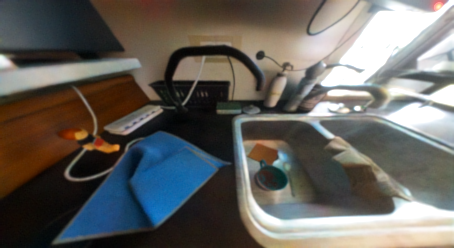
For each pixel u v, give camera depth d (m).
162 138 0.275
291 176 0.353
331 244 0.127
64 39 0.101
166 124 0.329
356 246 0.126
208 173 0.195
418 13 0.166
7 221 0.142
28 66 0.088
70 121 0.237
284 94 0.483
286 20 0.279
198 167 0.203
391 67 0.531
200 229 0.138
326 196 0.289
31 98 0.191
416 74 0.337
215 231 0.136
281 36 0.307
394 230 0.145
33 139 0.191
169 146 0.253
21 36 0.080
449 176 0.263
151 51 0.328
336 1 0.254
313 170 0.342
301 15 0.272
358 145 0.442
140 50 0.325
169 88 0.307
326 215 0.173
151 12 0.260
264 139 0.486
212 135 0.289
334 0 0.253
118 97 0.342
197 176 0.191
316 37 0.311
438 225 0.151
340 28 0.296
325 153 0.304
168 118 0.357
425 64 0.469
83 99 0.244
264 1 0.251
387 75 0.390
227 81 0.407
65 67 0.098
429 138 0.296
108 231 0.134
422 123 0.351
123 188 0.176
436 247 0.127
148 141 0.261
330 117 0.395
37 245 0.125
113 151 0.240
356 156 0.231
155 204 0.149
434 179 0.281
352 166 0.231
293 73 0.401
